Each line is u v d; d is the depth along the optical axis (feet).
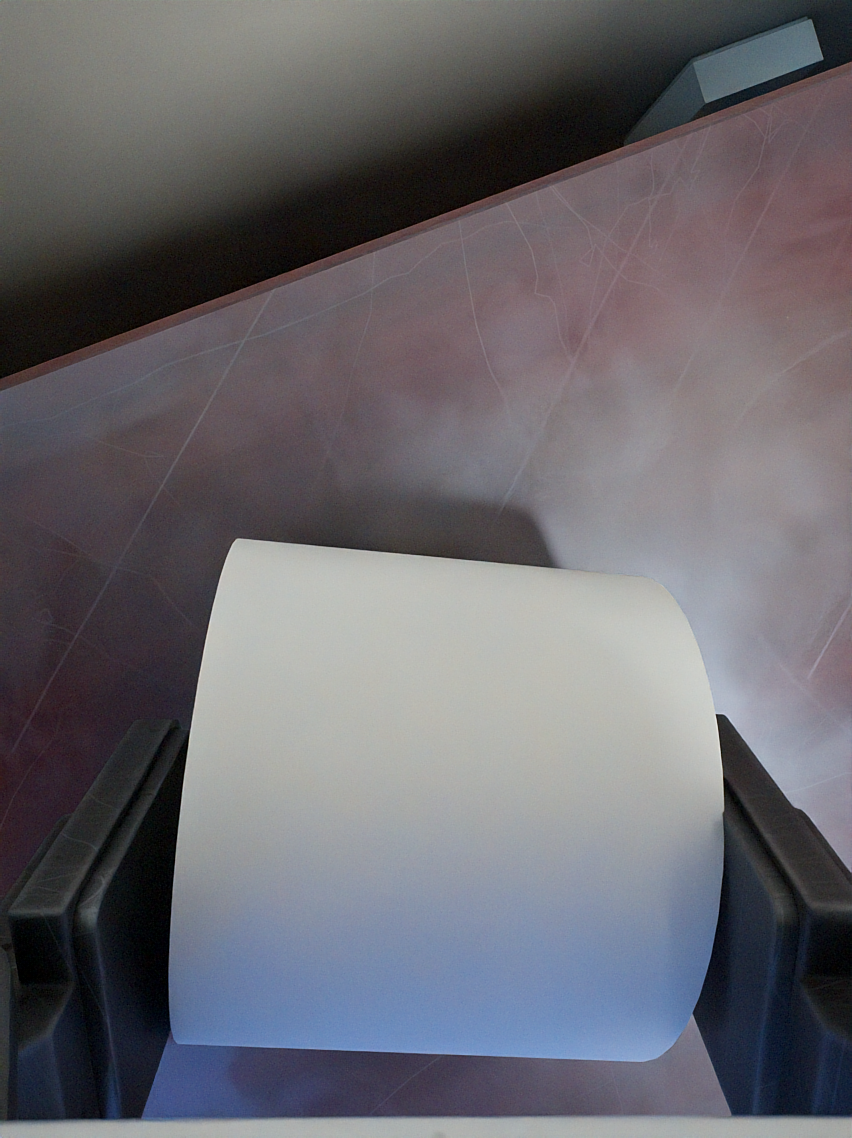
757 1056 0.276
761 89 1.657
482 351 0.489
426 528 0.497
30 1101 0.244
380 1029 0.316
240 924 0.289
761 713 0.526
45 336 1.790
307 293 0.478
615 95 1.645
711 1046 0.320
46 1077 0.246
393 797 0.294
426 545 0.498
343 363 0.483
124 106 0.994
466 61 1.231
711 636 0.518
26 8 0.763
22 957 0.258
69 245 1.348
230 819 0.287
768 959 0.266
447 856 0.293
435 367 0.488
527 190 0.489
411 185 1.718
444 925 0.295
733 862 0.295
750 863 0.280
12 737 0.489
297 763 0.293
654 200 0.489
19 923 0.255
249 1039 0.323
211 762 0.290
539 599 0.351
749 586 0.517
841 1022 0.244
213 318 0.475
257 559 0.350
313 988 0.301
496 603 0.343
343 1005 0.306
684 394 0.502
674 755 0.310
